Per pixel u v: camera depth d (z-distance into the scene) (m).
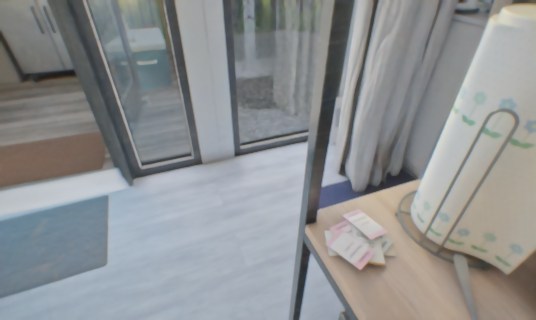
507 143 0.282
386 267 0.389
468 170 0.334
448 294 0.361
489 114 0.283
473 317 0.336
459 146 0.336
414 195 0.502
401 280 0.375
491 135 0.301
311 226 0.443
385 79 1.152
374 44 1.130
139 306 1.010
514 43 0.264
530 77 0.259
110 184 1.500
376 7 1.169
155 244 1.216
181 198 1.435
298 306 0.616
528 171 0.296
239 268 1.135
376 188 1.509
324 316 0.995
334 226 0.433
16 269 1.108
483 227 0.360
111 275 1.101
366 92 1.227
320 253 0.417
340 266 0.389
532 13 0.271
